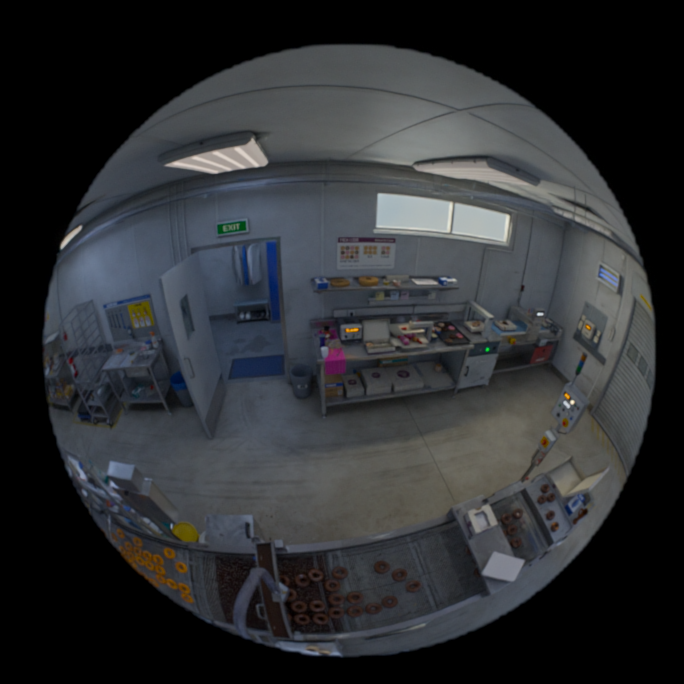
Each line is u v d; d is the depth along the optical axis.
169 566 1.032
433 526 1.426
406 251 3.367
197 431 3.128
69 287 2.273
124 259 2.526
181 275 2.395
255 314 5.709
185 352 2.529
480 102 0.470
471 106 0.538
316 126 1.079
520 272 3.859
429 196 3.041
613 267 2.547
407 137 1.245
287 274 3.230
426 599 1.050
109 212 2.076
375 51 0.250
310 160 2.489
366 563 1.346
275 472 2.758
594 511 1.717
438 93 0.503
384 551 1.462
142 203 2.168
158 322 3.114
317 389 3.990
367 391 3.520
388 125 1.024
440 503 2.446
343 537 2.152
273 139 1.306
